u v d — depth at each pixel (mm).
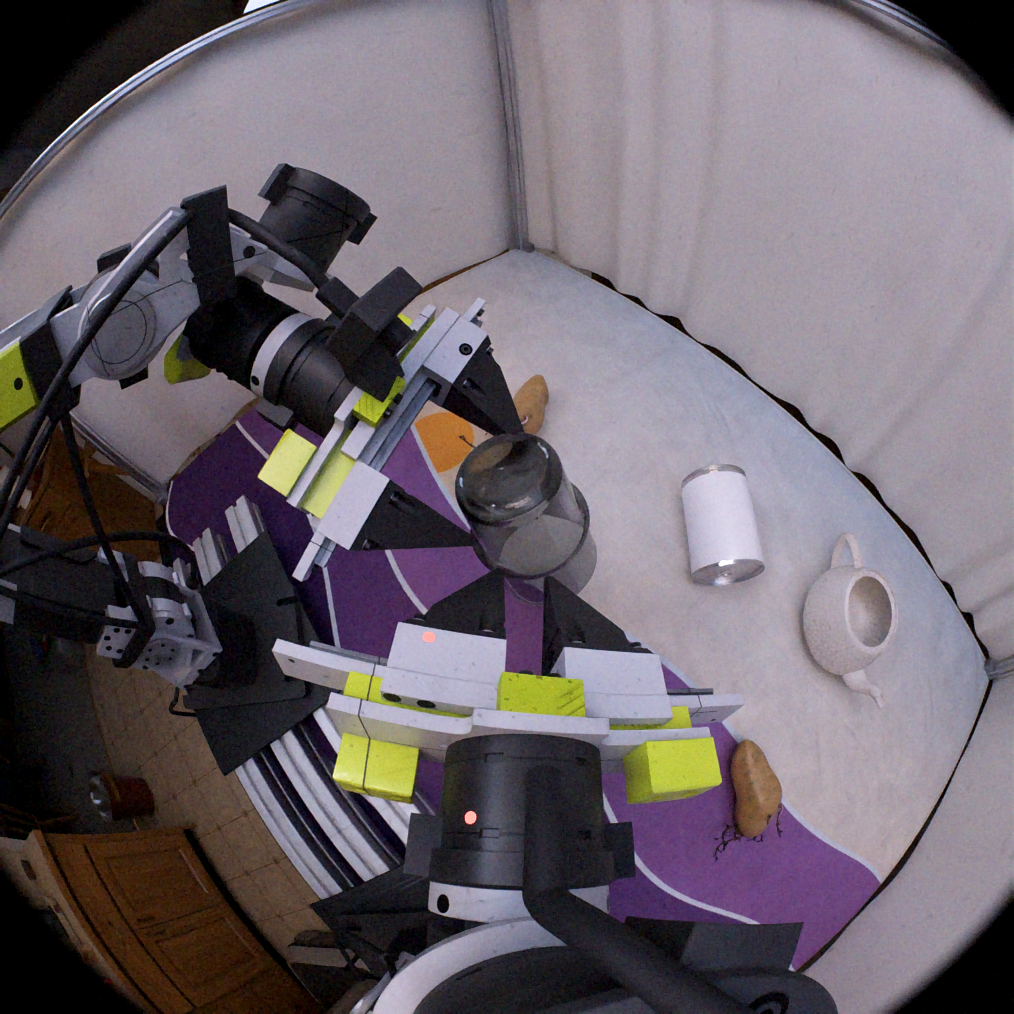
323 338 188
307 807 326
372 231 536
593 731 112
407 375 206
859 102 115
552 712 116
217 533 495
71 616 132
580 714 116
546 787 52
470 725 114
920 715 284
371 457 205
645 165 411
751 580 407
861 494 436
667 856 283
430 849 89
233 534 445
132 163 170
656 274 548
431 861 85
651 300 598
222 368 182
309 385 183
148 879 433
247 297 172
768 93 192
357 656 143
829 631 312
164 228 91
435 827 95
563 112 412
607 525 453
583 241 630
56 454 874
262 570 412
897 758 268
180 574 425
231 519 455
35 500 723
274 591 389
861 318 320
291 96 259
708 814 299
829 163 209
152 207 246
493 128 490
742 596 401
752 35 129
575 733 111
